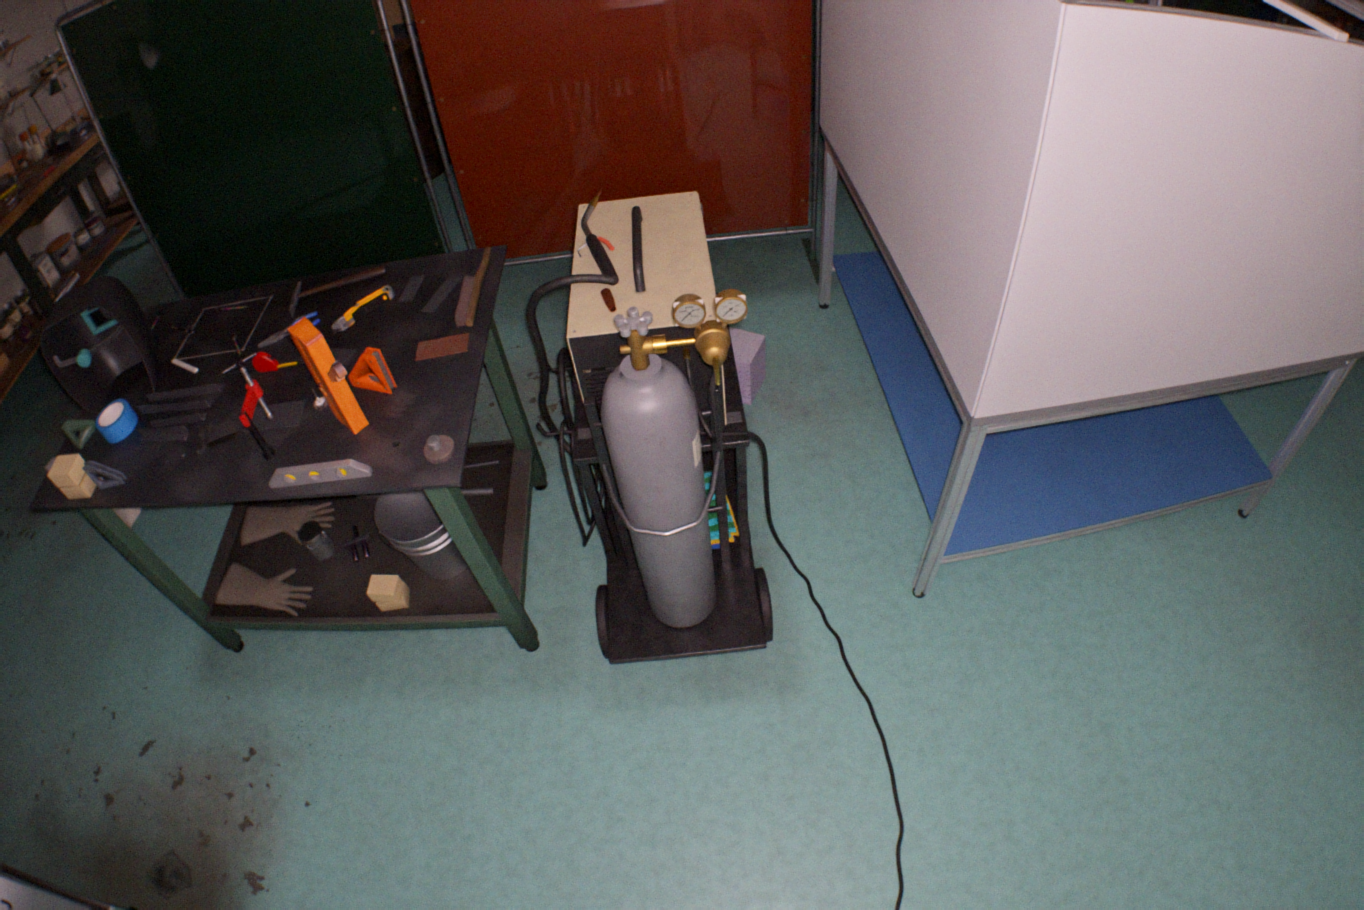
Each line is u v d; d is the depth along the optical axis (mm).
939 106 1298
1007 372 1268
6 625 1806
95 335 1447
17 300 2924
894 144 1606
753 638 1697
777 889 1358
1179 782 1387
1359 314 1285
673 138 2635
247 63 2177
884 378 2212
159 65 2094
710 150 2685
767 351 2680
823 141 3941
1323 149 963
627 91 2486
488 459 2097
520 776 1586
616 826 1490
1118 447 1929
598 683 1775
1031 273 1110
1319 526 1854
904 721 1638
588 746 1646
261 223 2643
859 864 1384
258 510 1933
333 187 2589
